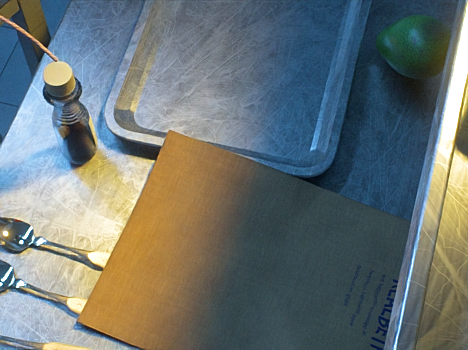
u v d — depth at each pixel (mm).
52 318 828
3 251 861
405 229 865
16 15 1133
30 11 1126
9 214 880
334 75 954
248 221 866
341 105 918
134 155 912
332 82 950
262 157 905
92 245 864
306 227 865
